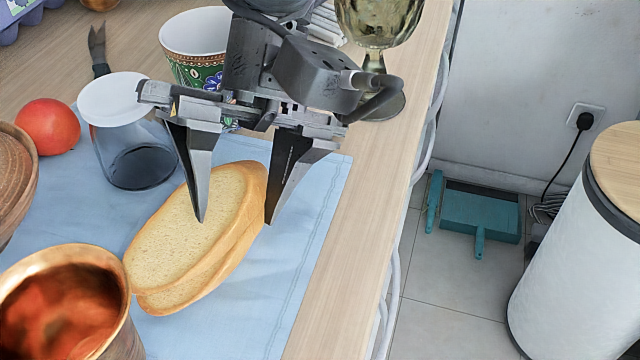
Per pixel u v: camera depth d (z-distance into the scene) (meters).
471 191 1.640
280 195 0.387
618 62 1.236
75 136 0.460
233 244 0.371
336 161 0.462
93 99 0.391
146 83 0.310
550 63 1.296
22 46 0.604
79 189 0.440
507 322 1.307
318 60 0.281
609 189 0.842
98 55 0.577
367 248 0.397
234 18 0.353
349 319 0.355
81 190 0.439
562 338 1.110
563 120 1.407
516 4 1.213
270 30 0.334
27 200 0.354
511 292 1.390
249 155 0.468
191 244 0.350
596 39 1.213
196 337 0.345
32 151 0.385
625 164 0.881
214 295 0.368
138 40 0.609
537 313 1.147
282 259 0.389
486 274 1.431
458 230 1.528
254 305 0.362
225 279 0.377
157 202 0.428
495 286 1.404
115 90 0.399
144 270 0.335
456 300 1.375
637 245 0.838
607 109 1.339
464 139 1.566
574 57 1.264
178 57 0.416
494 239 1.511
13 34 0.599
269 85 0.339
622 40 1.194
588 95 1.327
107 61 0.579
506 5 1.222
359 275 0.380
